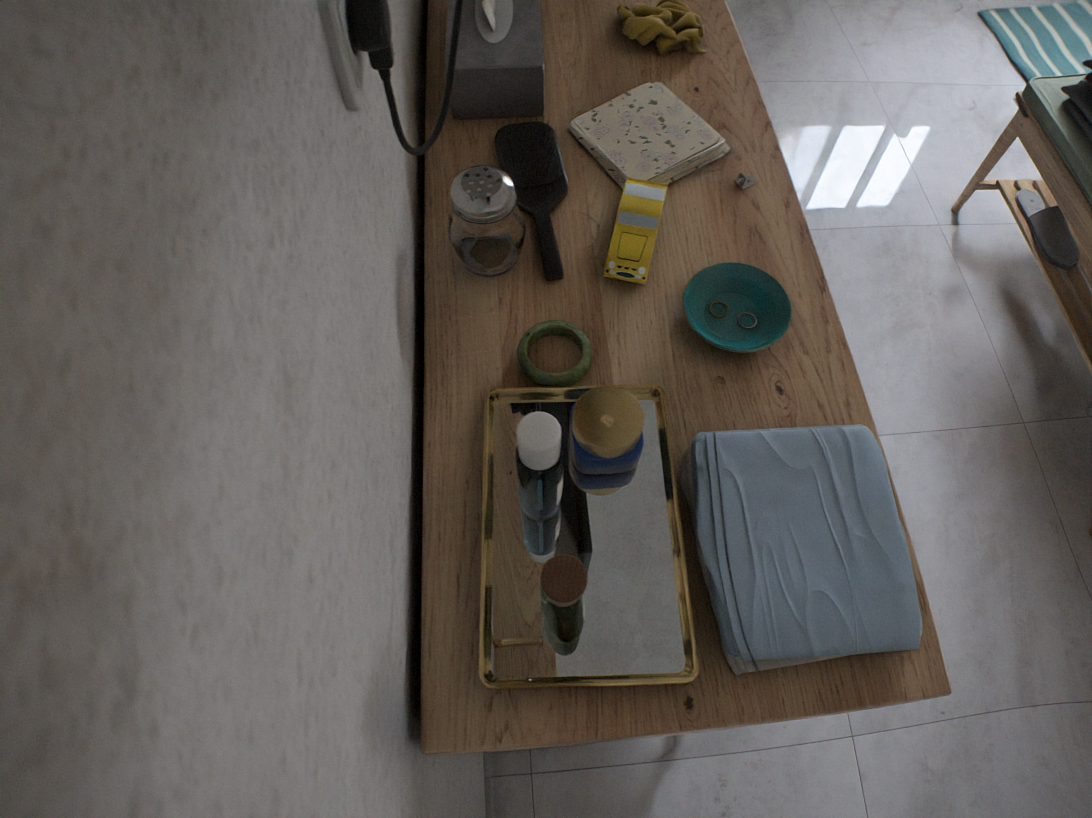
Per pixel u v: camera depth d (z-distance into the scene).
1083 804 1.194
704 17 0.946
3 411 0.132
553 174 0.778
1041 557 1.406
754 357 0.682
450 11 0.833
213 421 0.235
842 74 2.145
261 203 0.295
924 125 2.039
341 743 0.355
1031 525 1.441
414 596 0.609
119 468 0.176
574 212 0.772
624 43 0.915
